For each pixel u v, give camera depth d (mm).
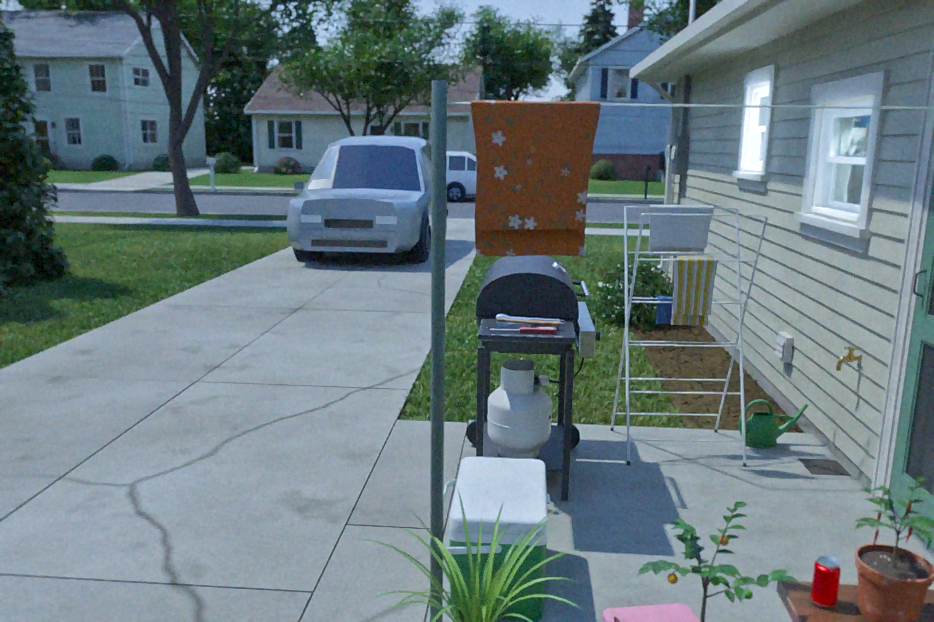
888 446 3492
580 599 2761
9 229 8609
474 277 9483
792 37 4943
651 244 4125
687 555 2032
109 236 13240
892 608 1919
